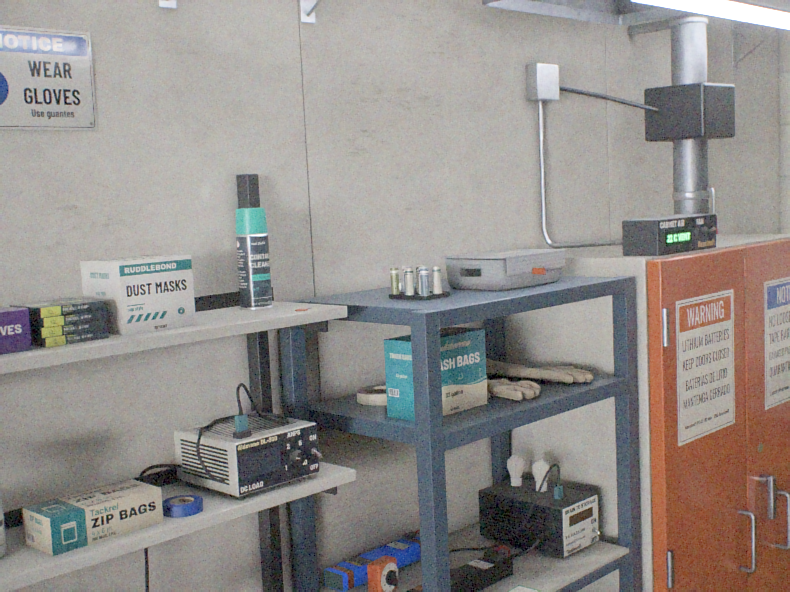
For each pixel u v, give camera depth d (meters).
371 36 2.412
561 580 2.304
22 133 1.815
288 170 2.250
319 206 2.319
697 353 2.571
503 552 2.345
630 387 2.451
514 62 2.800
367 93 2.411
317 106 2.302
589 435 2.623
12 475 1.829
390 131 2.470
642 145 3.286
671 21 3.051
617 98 3.058
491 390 2.290
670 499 2.507
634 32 3.177
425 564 1.995
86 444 1.930
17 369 1.535
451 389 2.142
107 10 1.922
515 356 2.764
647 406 2.495
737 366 2.732
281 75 2.225
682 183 3.080
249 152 2.172
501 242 2.793
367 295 2.293
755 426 2.825
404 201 2.515
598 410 2.595
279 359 2.255
